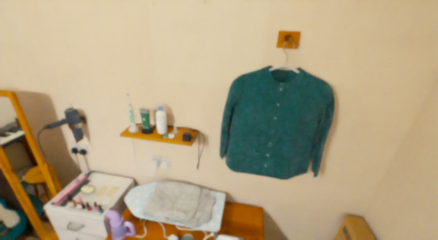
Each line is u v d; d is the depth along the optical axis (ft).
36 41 4.068
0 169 5.150
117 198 4.579
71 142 5.151
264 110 3.540
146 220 4.410
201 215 4.127
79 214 4.184
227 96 3.617
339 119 3.660
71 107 4.434
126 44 3.760
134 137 3.987
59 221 4.443
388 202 3.800
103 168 5.364
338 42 3.136
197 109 4.089
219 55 3.545
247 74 3.380
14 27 4.020
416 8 2.792
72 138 5.083
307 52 3.275
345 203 4.452
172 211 4.060
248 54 3.451
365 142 3.761
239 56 3.492
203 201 4.444
